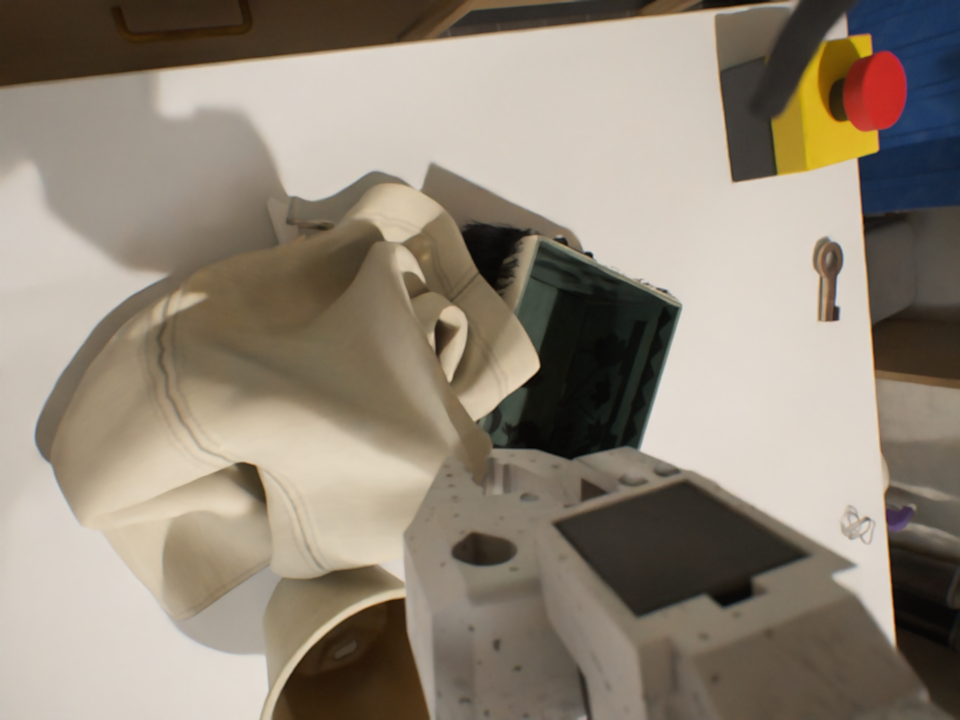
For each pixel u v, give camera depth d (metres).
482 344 0.263
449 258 0.293
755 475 0.458
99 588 0.267
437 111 0.314
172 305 0.257
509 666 0.110
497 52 0.326
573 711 0.115
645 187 0.382
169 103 0.260
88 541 0.263
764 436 0.458
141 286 0.262
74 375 0.254
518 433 0.355
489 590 0.108
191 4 0.758
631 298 0.325
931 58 1.205
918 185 1.290
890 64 0.353
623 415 0.321
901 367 1.395
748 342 0.440
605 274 0.292
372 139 0.301
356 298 0.269
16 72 0.849
